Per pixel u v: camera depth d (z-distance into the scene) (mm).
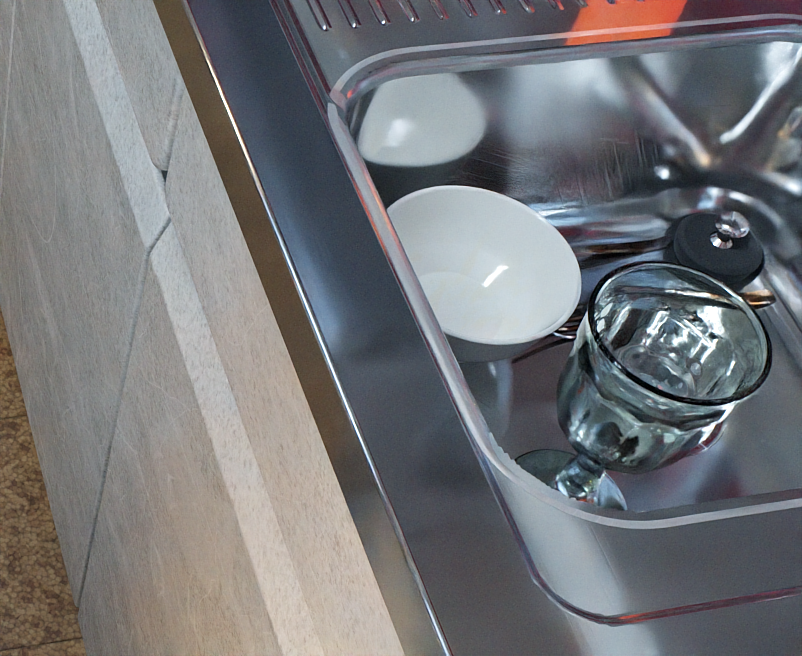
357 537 735
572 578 637
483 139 897
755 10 885
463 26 860
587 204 959
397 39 850
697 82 898
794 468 872
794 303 940
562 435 876
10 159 1548
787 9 887
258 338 844
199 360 982
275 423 834
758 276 959
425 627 623
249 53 820
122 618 1290
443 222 918
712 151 948
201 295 942
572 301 856
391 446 667
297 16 857
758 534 656
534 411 886
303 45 834
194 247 944
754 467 871
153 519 1137
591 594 633
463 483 657
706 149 946
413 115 870
